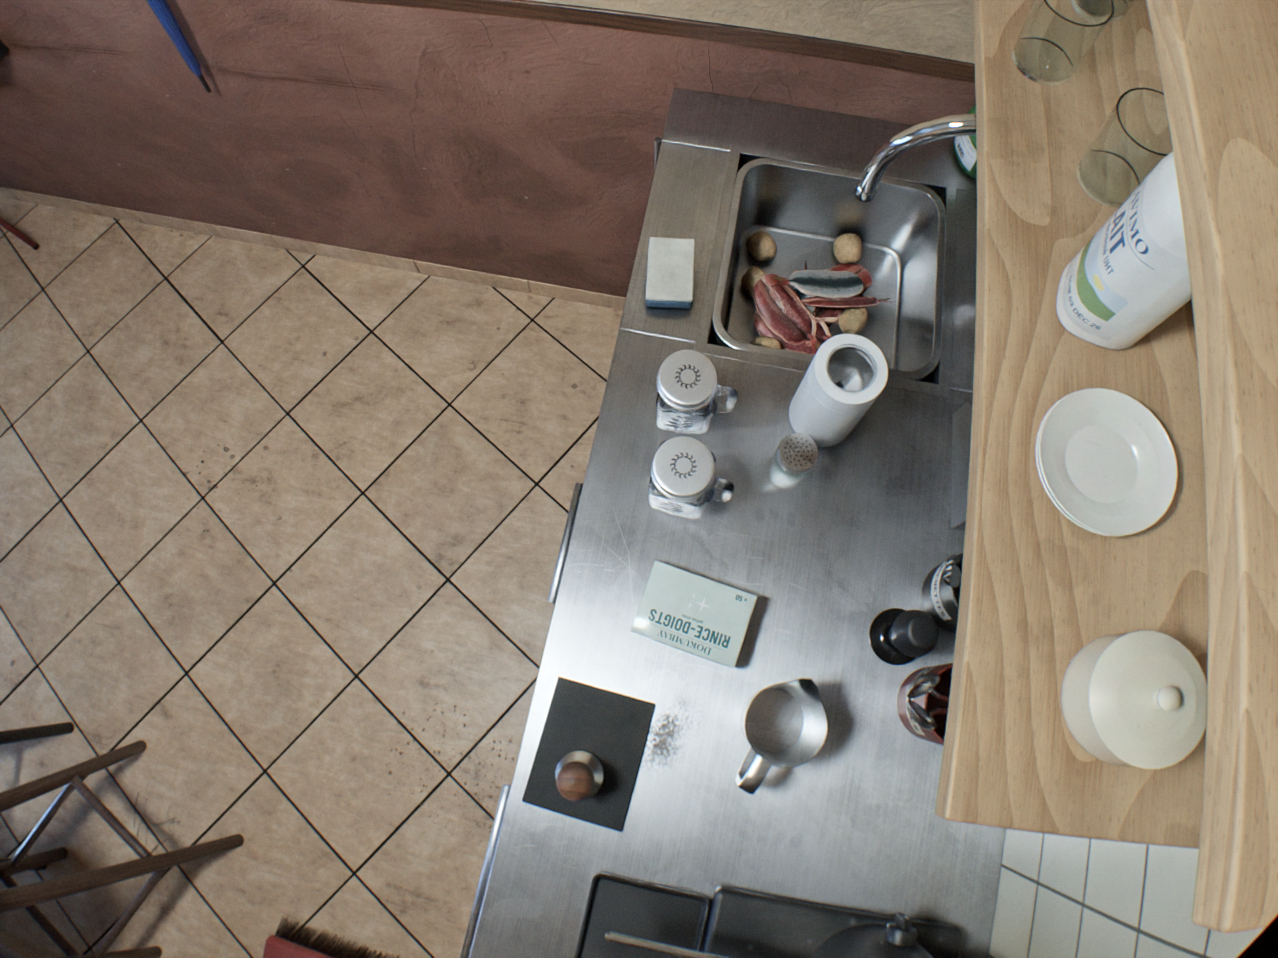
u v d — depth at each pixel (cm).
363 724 172.3
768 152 123.2
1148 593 55.9
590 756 87.7
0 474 203.9
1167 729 45.0
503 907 82.3
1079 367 64.3
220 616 184.6
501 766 166.9
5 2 146.7
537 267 201.8
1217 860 24.1
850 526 98.5
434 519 192.1
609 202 166.7
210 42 146.1
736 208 119.3
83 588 189.1
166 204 219.8
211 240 231.6
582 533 100.7
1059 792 50.6
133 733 173.1
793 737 87.8
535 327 212.1
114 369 215.5
